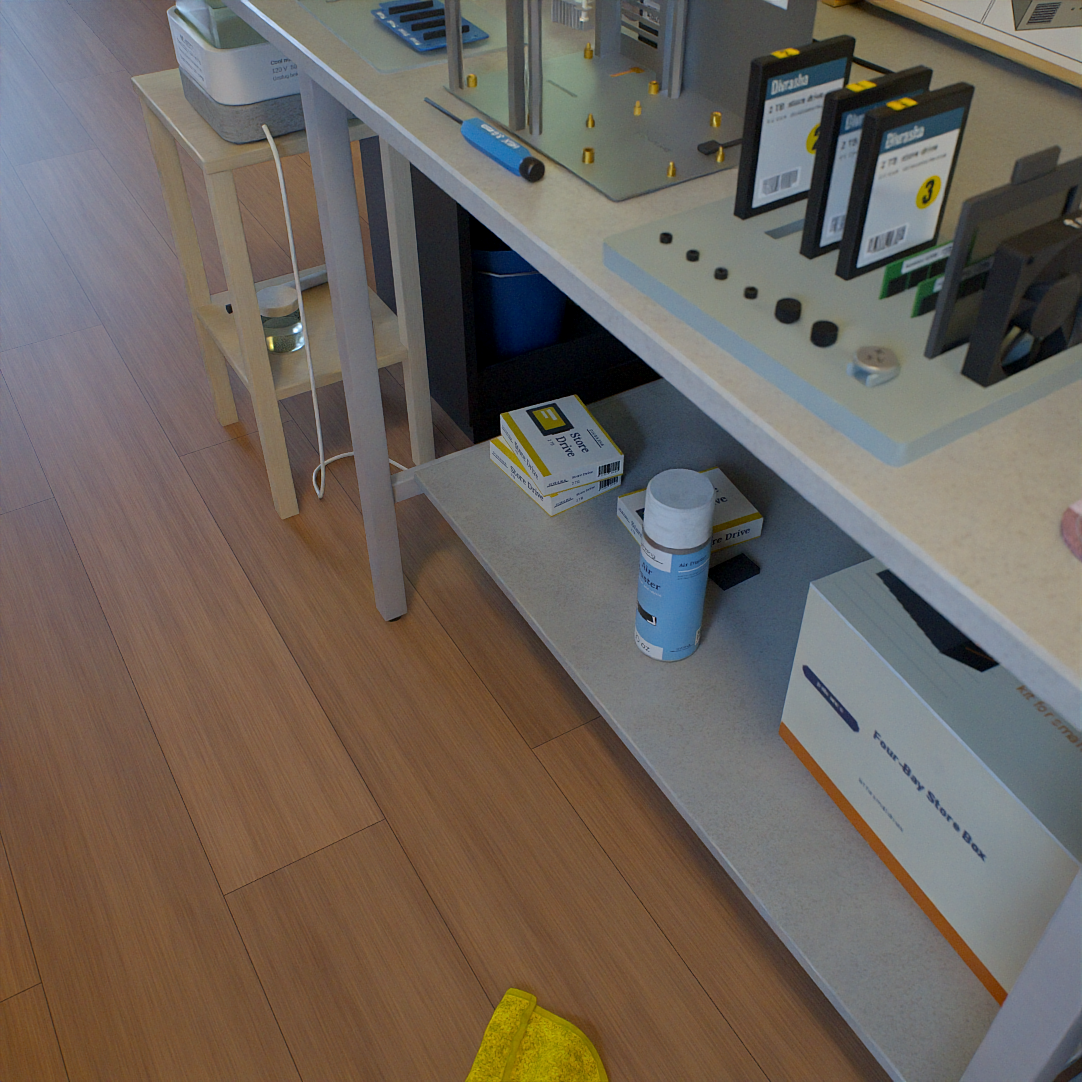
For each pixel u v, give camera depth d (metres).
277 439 1.589
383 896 1.227
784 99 0.631
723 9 0.779
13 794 1.327
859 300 0.600
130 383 1.939
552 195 0.723
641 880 1.240
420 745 1.375
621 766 1.351
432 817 1.300
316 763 1.357
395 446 1.807
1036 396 0.554
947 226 0.689
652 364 0.614
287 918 1.209
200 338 1.739
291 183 2.498
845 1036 1.113
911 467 0.520
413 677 1.454
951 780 0.855
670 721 1.096
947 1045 0.866
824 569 1.249
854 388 0.542
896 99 0.597
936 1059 0.859
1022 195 0.523
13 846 1.276
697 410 1.467
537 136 0.782
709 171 0.740
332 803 1.315
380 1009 1.136
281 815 1.303
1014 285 0.505
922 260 0.602
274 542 1.643
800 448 0.531
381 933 1.196
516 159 0.734
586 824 1.292
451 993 1.148
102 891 1.234
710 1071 1.089
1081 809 0.785
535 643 1.496
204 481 1.746
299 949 1.183
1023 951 0.839
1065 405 0.554
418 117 0.815
